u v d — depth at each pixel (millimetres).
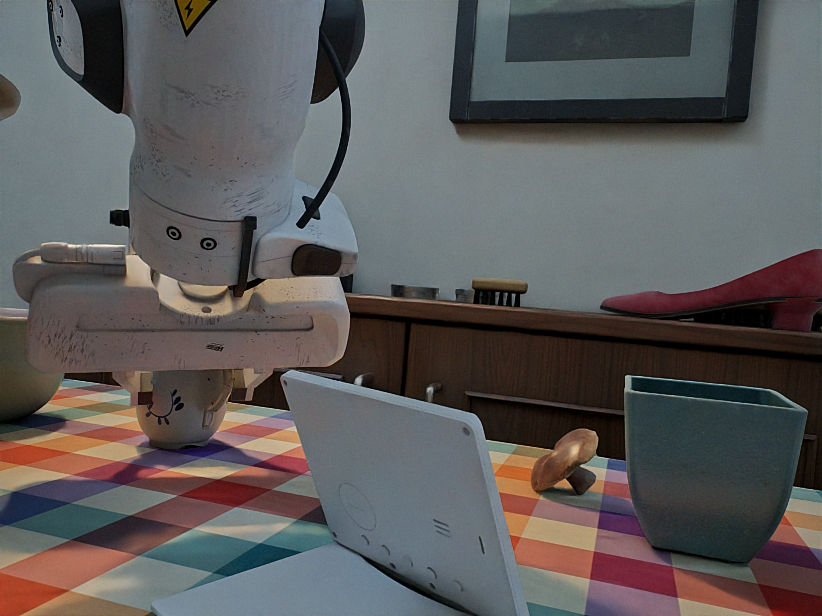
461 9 1031
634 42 961
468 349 743
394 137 1090
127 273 402
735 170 936
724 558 361
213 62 291
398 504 271
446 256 1061
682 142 958
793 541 409
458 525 247
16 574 284
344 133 385
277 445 539
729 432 345
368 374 770
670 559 361
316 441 299
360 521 300
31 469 428
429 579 277
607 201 988
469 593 260
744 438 343
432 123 1071
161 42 292
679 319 905
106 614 256
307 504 401
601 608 295
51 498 378
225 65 293
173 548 322
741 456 344
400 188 1086
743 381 659
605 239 988
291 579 287
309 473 467
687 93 939
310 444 304
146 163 339
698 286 949
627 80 964
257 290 422
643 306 800
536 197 1019
